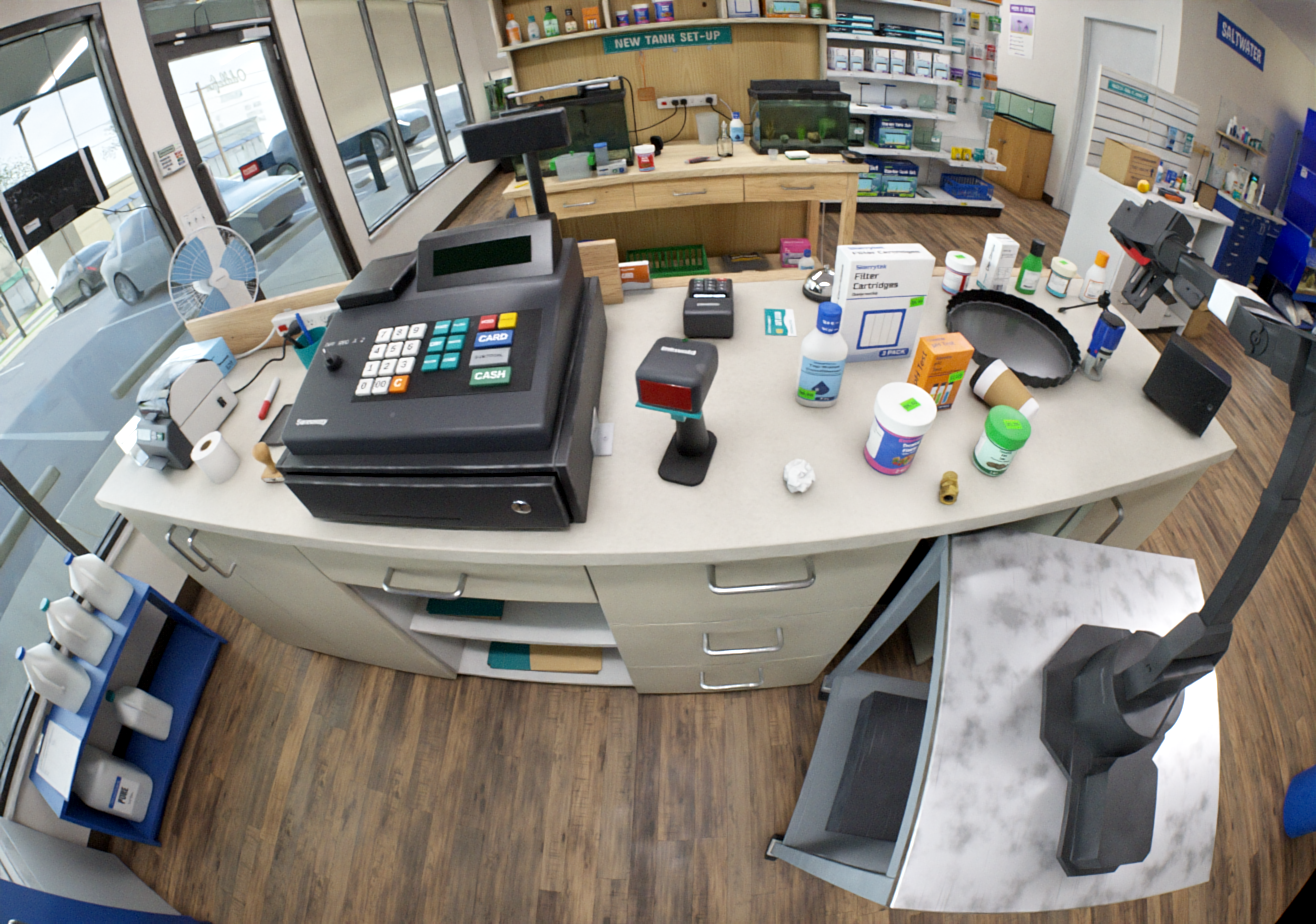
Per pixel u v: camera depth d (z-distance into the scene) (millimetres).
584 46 1869
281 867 703
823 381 596
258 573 791
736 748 972
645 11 1645
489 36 4822
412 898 696
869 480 524
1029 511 444
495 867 781
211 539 719
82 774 546
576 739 1049
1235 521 813
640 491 571
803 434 598
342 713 1120
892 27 2412
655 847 802
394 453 520
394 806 904
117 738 834
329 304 932
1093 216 1627
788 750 939
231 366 1001
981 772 278
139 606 965
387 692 1179
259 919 546
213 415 792
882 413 484
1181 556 873
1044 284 785
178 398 704
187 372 727
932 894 202
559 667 1091
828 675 999
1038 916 344
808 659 850
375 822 861
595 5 1734
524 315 571
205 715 1060
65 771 472
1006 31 3094
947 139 3093
